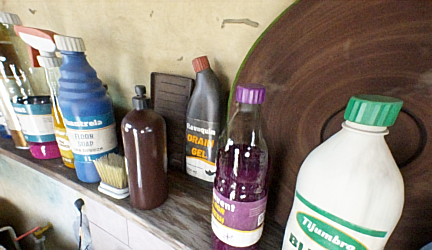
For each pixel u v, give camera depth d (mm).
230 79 435
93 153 467
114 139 493
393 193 211
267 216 420
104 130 463
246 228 298
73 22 631
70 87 419
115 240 940
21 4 718
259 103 252
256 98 247
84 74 421
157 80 535
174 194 464
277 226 400
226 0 393
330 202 234
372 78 273
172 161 559
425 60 252
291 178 349
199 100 421
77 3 596
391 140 278
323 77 296
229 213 292
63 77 421
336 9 277
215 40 426
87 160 471
